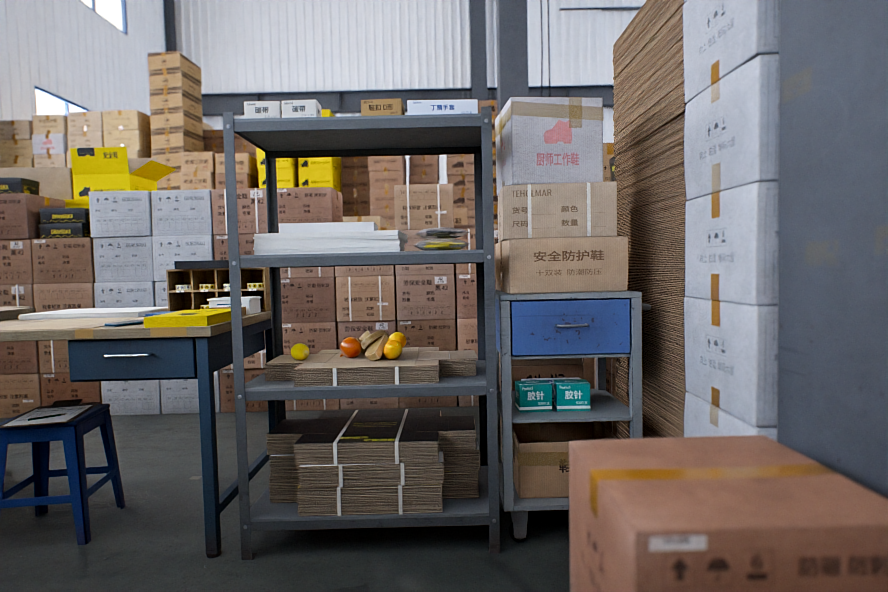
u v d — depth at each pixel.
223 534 2.084
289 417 3.730
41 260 3.826
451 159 8.067
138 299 3.836
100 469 2.322
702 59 1.547
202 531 2.112
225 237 3.829
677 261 1.792
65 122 7.408
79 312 2.367
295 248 1.903
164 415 3.861
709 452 1.047
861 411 0.988
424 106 1.889
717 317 1.498
